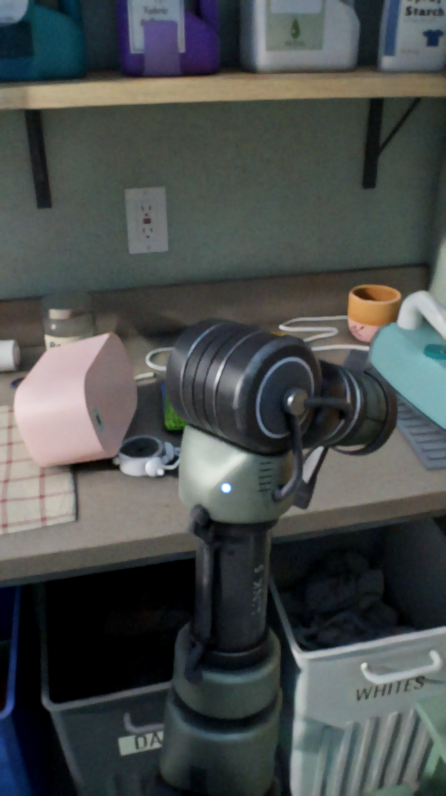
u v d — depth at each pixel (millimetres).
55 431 796
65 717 962
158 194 1114
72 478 842
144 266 1176
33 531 759
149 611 1253
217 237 1180
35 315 1157
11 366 1080
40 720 1303
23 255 1119
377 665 1077
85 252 1140
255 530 413
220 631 438
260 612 444
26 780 1050
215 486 396
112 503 802
